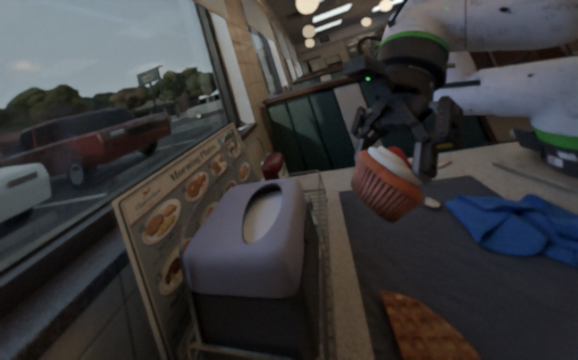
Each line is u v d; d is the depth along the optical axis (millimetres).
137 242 283
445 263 326
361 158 231
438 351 230
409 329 255
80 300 252
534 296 260
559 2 234
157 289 276
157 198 337
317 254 317
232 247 255
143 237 292
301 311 216
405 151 978
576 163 389
